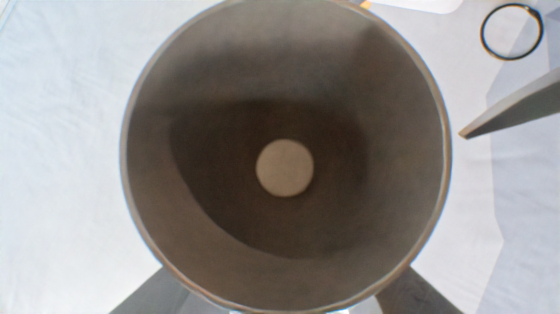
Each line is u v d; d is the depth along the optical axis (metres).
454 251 0.338
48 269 0.405
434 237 0.341
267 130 0.114
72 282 0.401
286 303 0.061
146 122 0.068
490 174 0.333
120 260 0.391
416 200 0.065
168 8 0.381
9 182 0.412
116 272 0.392
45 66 0.404
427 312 0.064
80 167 0.398
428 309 0.064
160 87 0.069
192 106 0.080
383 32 0.065
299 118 0.107
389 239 0.066
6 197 0.413
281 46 0.078
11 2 0.410
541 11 0.326
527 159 0.328
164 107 0.072
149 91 0.067
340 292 0.061
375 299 0.068
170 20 0.381
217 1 0.373
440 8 0.329
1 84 0.413
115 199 0.392
